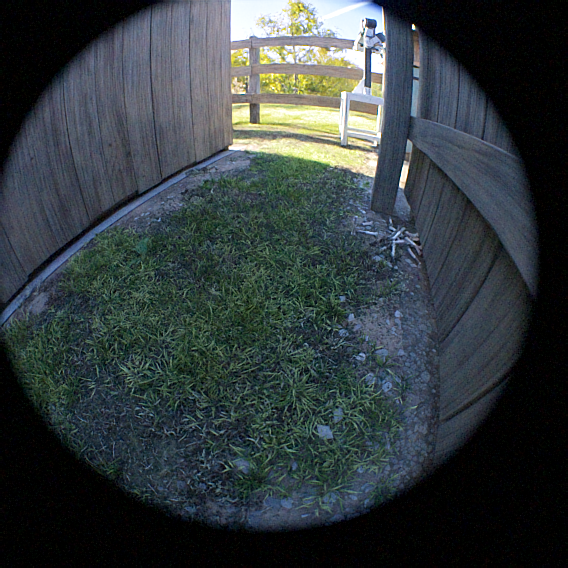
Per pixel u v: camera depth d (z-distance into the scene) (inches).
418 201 24.40
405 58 19.02
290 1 176.34
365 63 55.26
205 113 47.65
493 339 6.74
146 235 28.60
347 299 20.17
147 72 28.61
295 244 26.47
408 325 17.52
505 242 5.89
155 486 8.00
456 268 12.67
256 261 24.07
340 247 26.27
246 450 10.68
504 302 6.63
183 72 36.21
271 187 38.98
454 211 14.06
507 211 5.80
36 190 19.09
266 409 12.83
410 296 20.10
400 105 23.50
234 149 63.50
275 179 43.01
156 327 17.06
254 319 18.05
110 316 17.52
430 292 20.29
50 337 15.04
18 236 17.80
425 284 21.23
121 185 33.22
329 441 10.94
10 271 17.14
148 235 28.30
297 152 58.32
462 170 10.29
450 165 12.17
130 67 25.05
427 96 19.65
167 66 31.82
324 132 92.49
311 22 198.59
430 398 12.00
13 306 17.13
